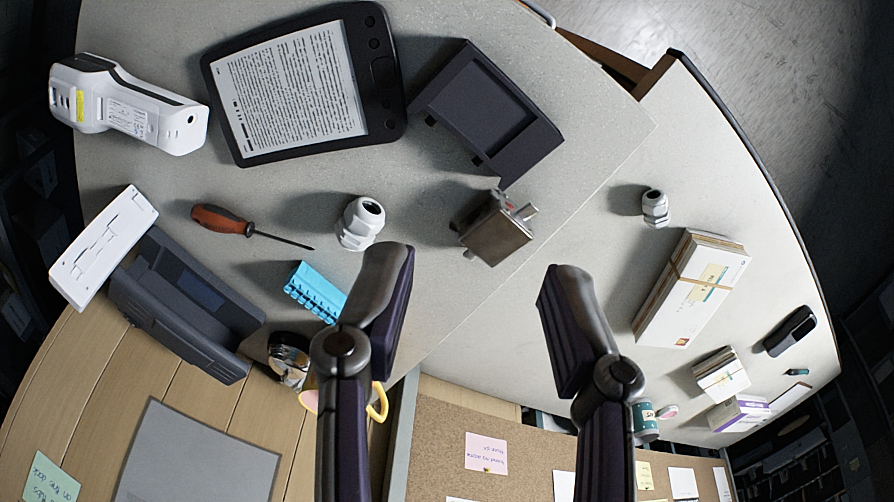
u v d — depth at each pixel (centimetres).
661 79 32.1
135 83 21.3
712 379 64.4
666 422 89.6
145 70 22.5
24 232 107.9
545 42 22.3
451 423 63.8
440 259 36.1
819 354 69.6
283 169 30.0
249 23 21.2
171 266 37.0
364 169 29.9
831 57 76.8
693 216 43.3
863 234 131.6
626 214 44.1
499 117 24.2
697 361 67.2
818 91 89.2
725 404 81.3
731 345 63.5
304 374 46.2
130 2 17.7
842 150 102.6
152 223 33.8
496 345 63.5
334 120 26.1
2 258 71.4
